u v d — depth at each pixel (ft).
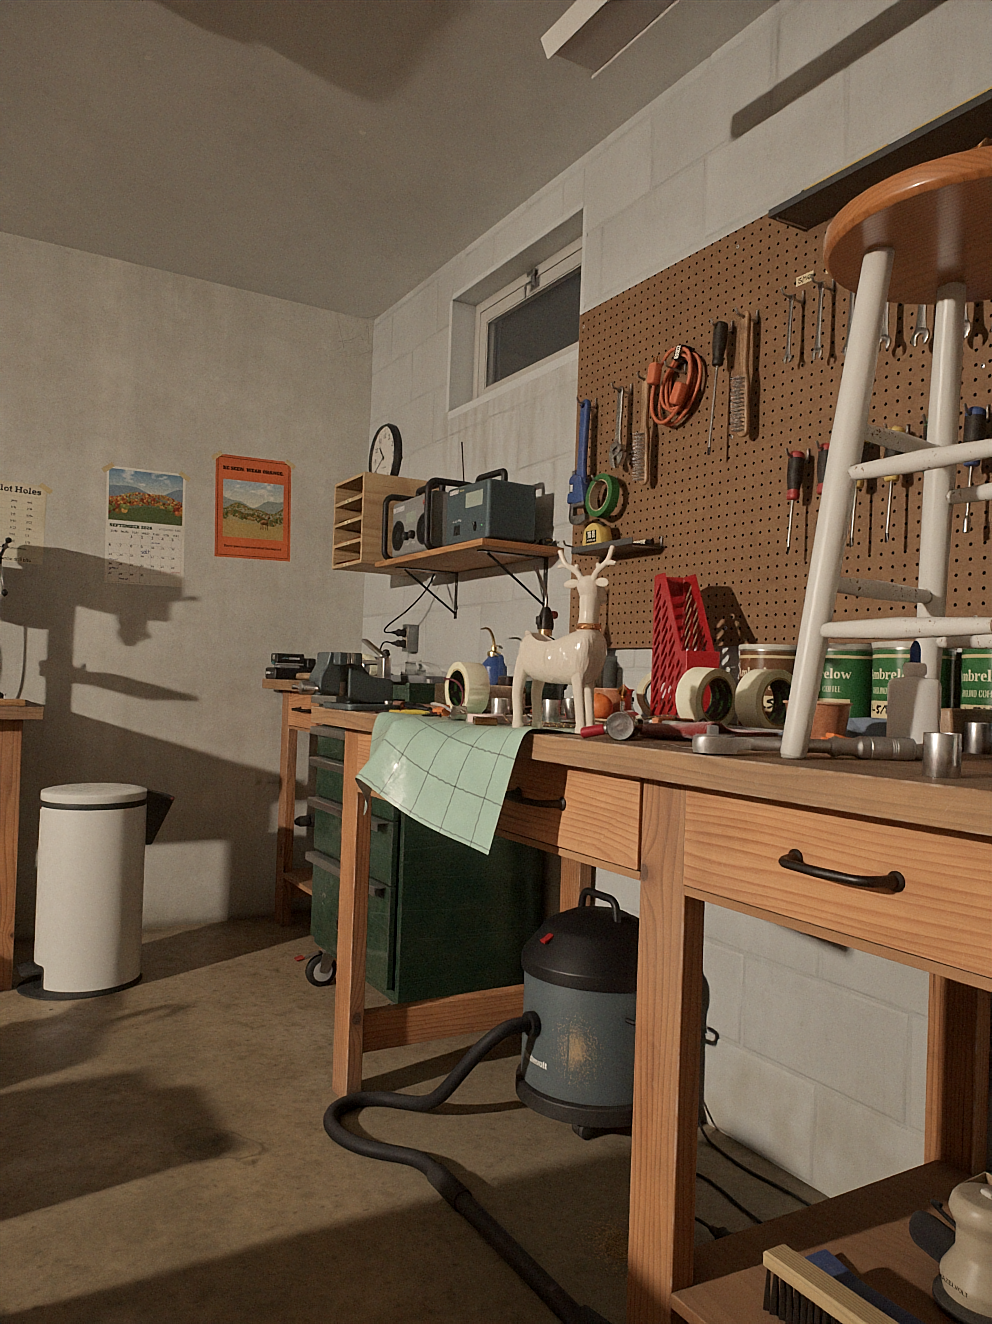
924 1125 5.438
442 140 8.642
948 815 2.690
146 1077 7.408
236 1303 4.800
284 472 12.470
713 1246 4.279
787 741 3.507
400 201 9.779
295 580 12.558
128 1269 5.041
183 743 11.838
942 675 4.975
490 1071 7.748
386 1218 5.598
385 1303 4.840
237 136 8.693
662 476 7.551
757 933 6.595
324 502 12.756
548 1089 6.667
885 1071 5.676
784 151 6.648
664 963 4.047
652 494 7.650
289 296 12.353
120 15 7.132
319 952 9.772
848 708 4.312
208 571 11.981
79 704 11.227
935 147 5.340
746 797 3.655
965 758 3.886
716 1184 6.073
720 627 6.924
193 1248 5.243
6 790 9.241
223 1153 6.285
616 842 4.342
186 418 11.832
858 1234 4.413
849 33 6.193
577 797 4.620
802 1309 3.694
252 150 8.918
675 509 7.401
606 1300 4.924
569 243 9.503
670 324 7.535
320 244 10.824
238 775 12.190
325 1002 9.237
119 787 9.621
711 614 7.010
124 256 11.322
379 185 9.475
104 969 9.234
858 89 6.115
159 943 11.019
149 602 11.622
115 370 11.406
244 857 12.236
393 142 8.702
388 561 10.164
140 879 9.619
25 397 10.915
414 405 11.830
